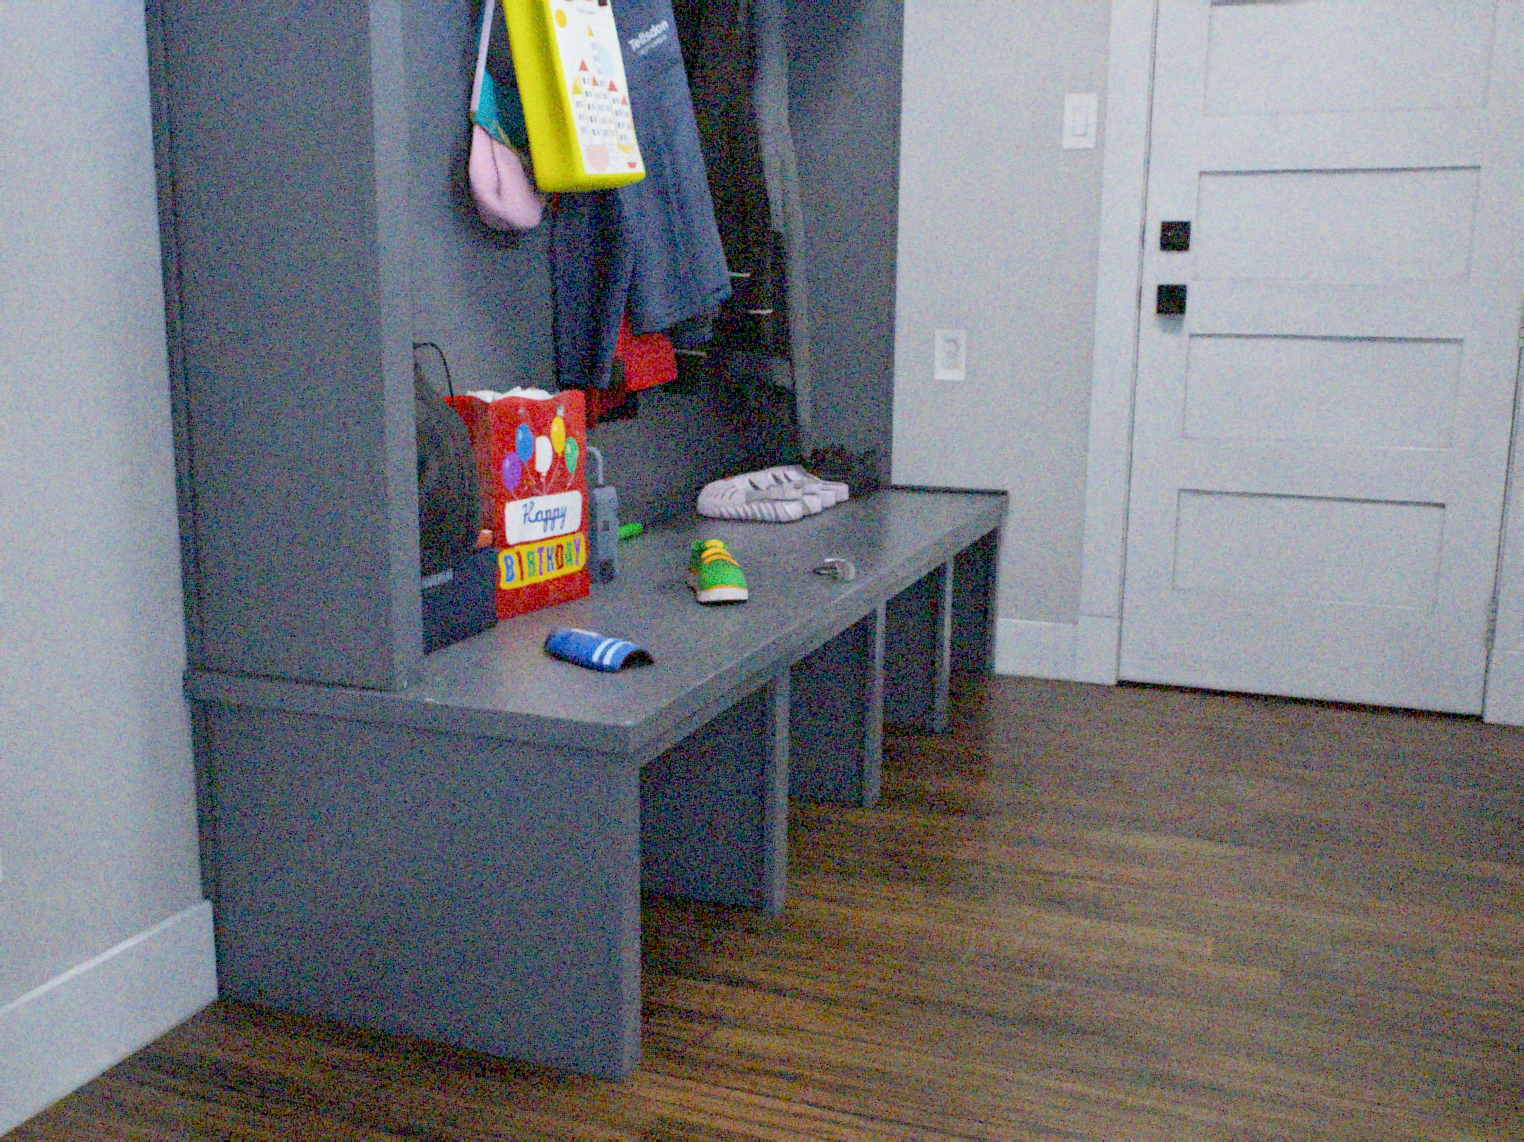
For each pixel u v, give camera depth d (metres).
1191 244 3.419
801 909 2.288
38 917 1.703
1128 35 3.369
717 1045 1.871
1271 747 3.149
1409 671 3.414
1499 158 3.173
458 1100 1.737
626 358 2.748
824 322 3.738
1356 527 3.412
